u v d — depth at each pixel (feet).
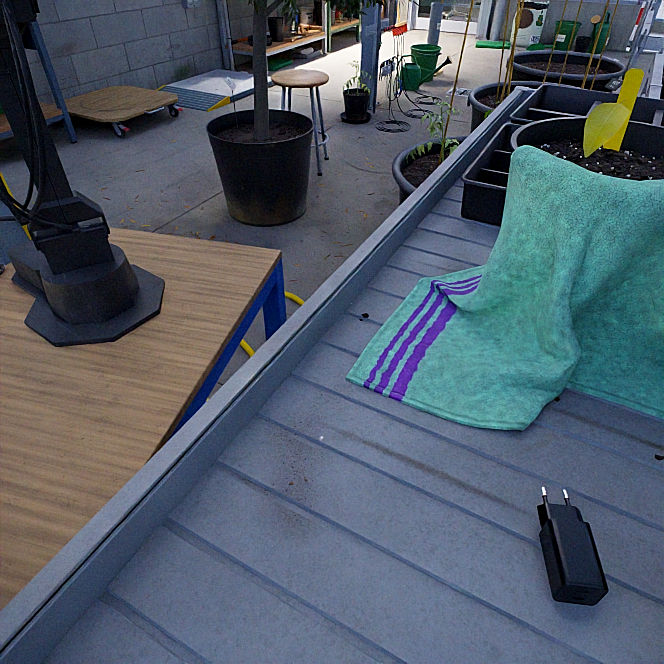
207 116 11.984
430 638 1.102
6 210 5.320
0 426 1.979
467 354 1.801
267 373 1.584
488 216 2.585
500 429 1.558
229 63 15.631
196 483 1.402
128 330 2.426
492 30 19.418
